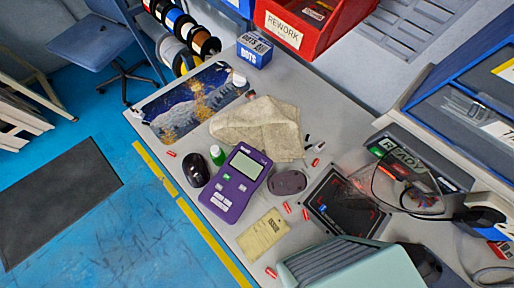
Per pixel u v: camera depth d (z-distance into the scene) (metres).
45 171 1.294
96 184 1.273
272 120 0.458
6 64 1.436
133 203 1.235
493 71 0.213
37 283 1.038
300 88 0.557
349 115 0.524
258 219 0.399
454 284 0.351
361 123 0.514
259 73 0.575
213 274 1.090
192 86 0.540
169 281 1.068
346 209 0.413
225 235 0.384
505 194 0.279
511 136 0.238
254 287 1.073
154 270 1.086
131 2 1.619
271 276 0.350
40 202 1.210
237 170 0.394
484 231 0.367
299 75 0.579
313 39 0.278
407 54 0.392
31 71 1.483
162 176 1.317
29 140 1.388
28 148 1.361
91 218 1.186
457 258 0.385
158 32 1.601
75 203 1.217
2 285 1.028
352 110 0.531
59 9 1.439
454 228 0.409
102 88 1.615
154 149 0.456
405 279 0.225
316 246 0.377
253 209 0.408
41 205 1.203
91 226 1.167
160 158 0.447
